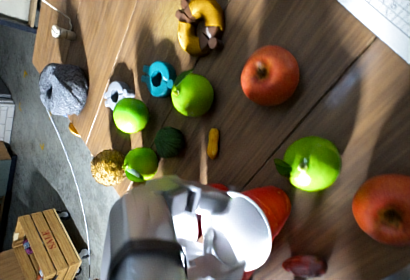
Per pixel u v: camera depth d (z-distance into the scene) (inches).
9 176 127.47
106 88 21.16
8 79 115.63
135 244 4.92
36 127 103.32
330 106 11.08
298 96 11.85
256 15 12.57
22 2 74.92
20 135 115.81
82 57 22.81
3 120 116.50
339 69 10.69
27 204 122.24
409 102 9.46
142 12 17.42
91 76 22.31
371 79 10.06
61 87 20.69
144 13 17.31
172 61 16.33
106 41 20.33
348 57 10.44
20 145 117.53
